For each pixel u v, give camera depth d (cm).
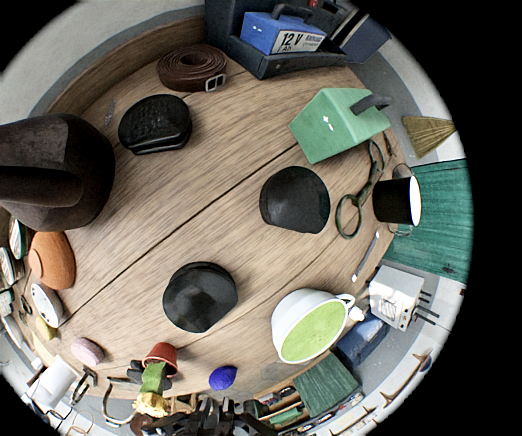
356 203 18.0
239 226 18.7
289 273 19.3
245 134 18.1
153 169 18.0
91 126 12.7
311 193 15.0
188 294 15.3
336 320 12.9
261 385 118.2
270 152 18.3
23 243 14.3
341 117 9.3
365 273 20.0
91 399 42.4
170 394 20.6
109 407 47.9
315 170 18.6
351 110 8.9
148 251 19.6
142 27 8.9
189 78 14.8
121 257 18.5
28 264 18.0
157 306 19.1
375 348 78.5
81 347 15.9
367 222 19.4
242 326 19.6
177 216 18.5
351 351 89.6
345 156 18.6
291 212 15.2
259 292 19.3
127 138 14.4
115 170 17.8
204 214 18.5
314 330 12.8
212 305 15.4
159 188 18.2
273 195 15.3
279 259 19.1
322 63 15.3
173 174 18.1
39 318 15.6
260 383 117.7
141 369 18.7
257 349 20.0
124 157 17.8
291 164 18.5
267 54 12.9
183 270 17.9
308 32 7.4
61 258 15.9
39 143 6.3
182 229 18.6
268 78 17.3
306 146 16.8
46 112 9.9
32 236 17.1
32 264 12.8
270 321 19.7
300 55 12.5
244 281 19.1
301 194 15.0
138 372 16.5
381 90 28.4
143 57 14.4
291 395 105.7
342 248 19.4
